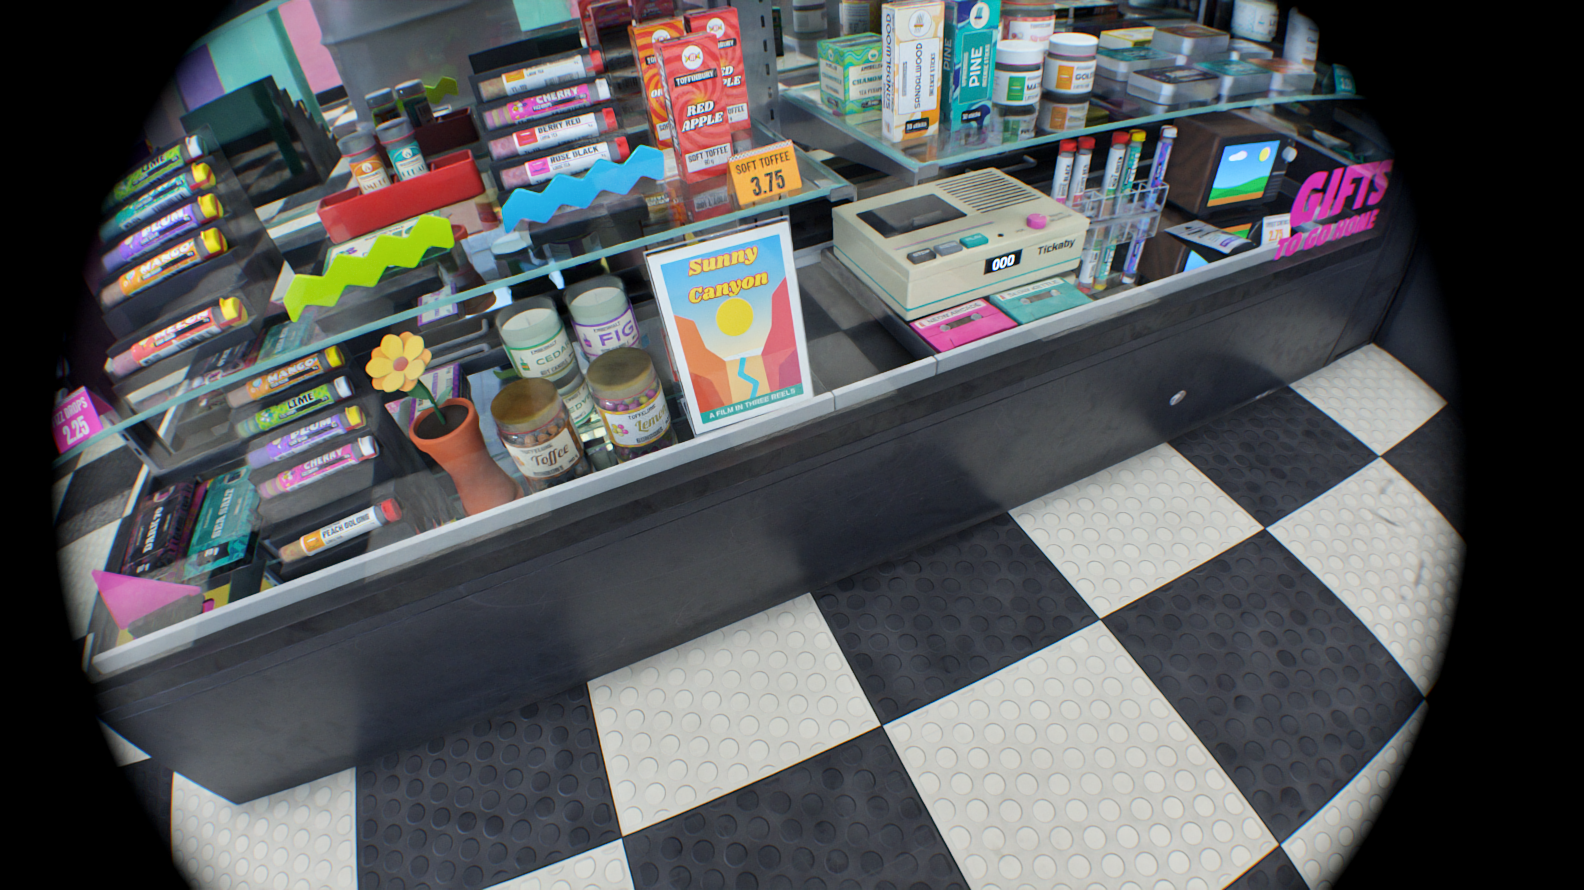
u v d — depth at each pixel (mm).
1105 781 593
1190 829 547
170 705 510
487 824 630
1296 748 578
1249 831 534
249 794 647
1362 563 711
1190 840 540
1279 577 719
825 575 776
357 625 537
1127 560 768
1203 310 705
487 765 677
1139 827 558
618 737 687
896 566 804
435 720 678
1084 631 710
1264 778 565
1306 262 727
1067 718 644
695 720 692
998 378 642
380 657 576
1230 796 561
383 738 666
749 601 751
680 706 705
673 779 649
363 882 592
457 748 693
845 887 560
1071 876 538
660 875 583
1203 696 636
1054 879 539
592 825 623
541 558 569
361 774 678
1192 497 822
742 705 698
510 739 696
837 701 689
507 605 594
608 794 644
